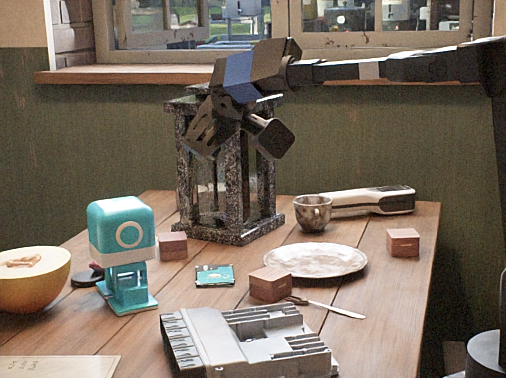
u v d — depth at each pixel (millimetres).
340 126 1912
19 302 1203
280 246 1490
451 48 845
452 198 1883
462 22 2051
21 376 1048
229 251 1529
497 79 820
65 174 2156
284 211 1792
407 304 1249
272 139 1075
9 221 2245
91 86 2066
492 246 1887
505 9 1745
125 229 1228
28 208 2216
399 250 1465
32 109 2132
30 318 1240
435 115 1844
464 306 1944
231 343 1038
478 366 882
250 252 1519
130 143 2078
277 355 1018
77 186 2155
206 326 1093
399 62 850
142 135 2063
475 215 1879
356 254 1442
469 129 1831
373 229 1640
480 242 1892
